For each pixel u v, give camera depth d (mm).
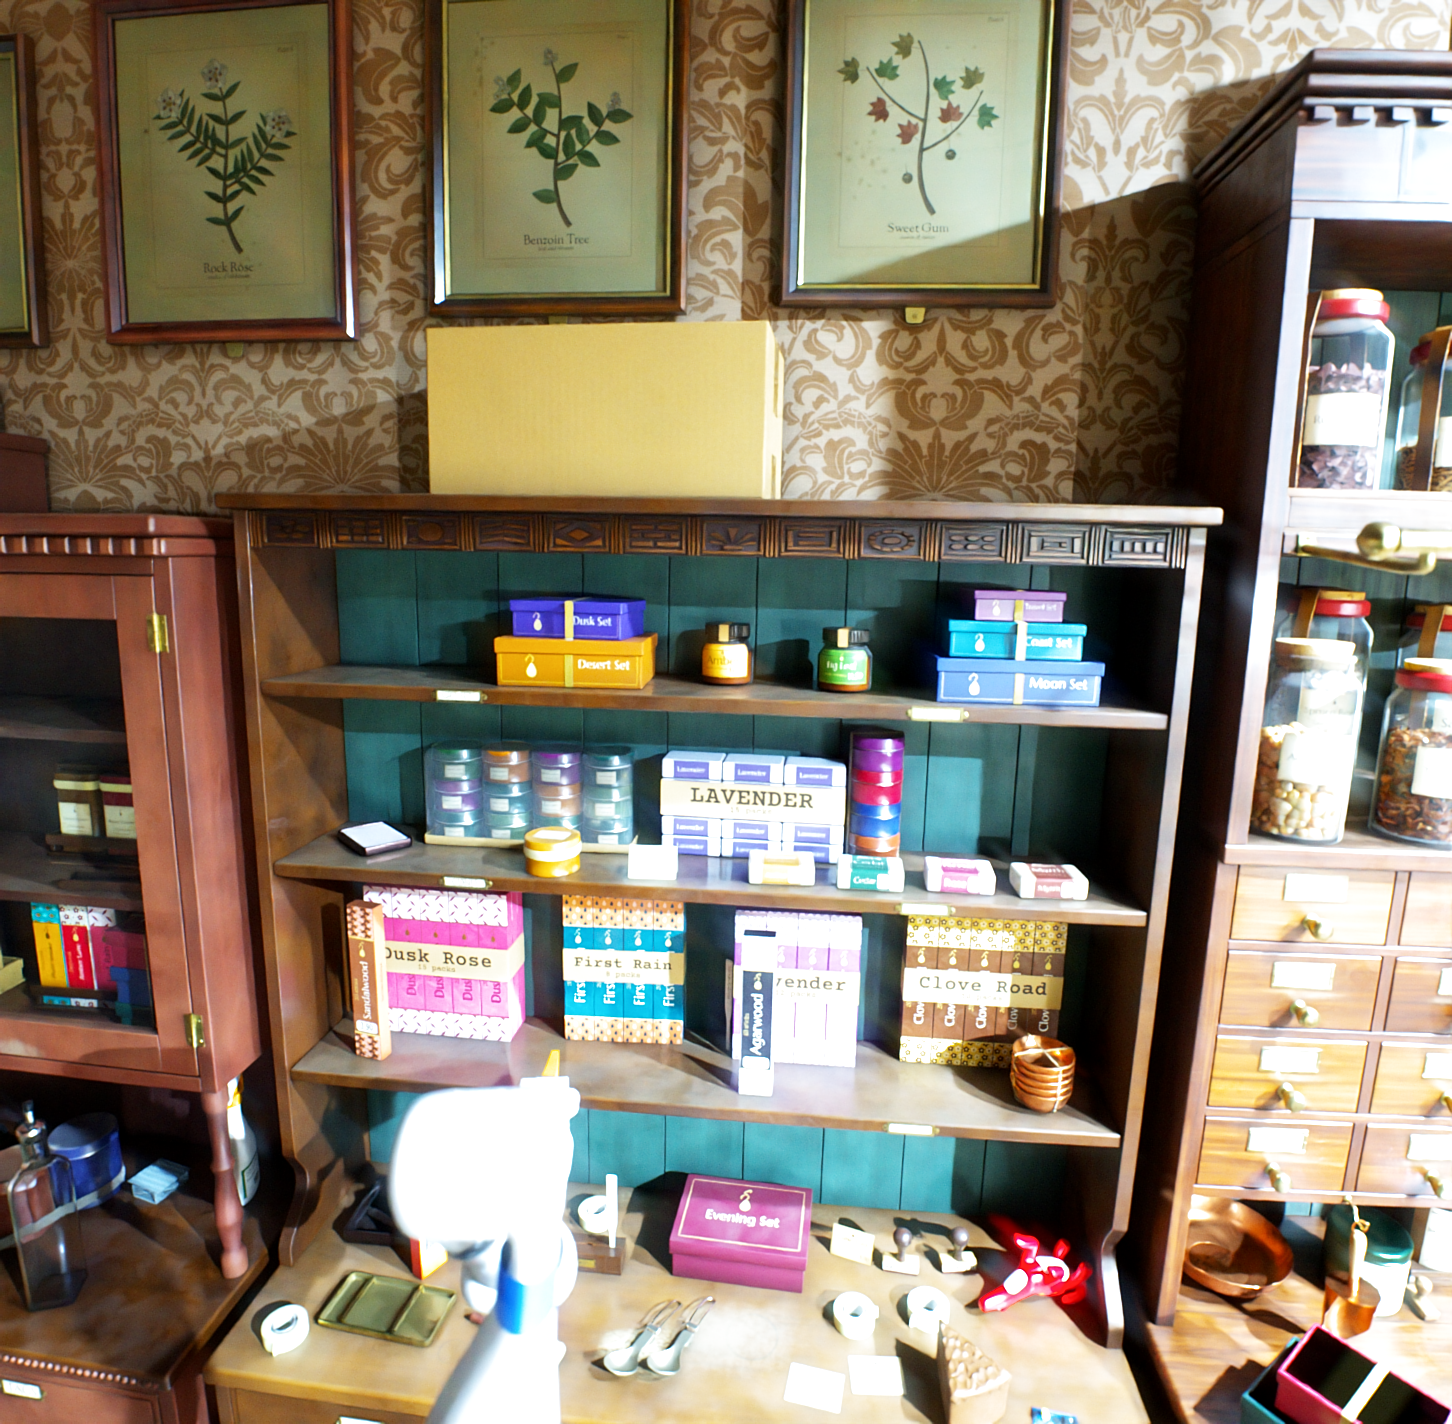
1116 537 967
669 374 976
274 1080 1396
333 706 1266
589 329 981
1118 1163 1087
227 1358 1040
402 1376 1030
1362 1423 836
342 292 1185
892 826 1157
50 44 1199
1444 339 942
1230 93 1072
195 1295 1130
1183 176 1095
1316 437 951
